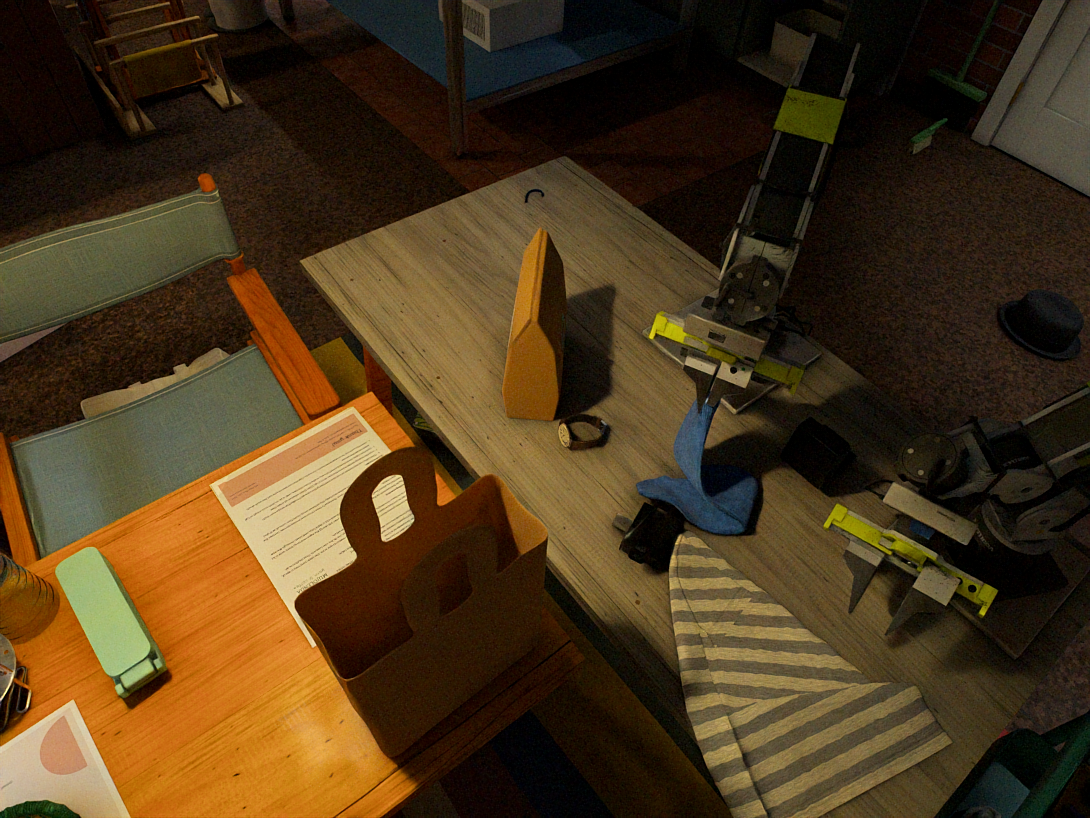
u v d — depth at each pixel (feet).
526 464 3.304
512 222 4.444
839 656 2.757
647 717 4.940
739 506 3.106
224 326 7.096
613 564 3.006
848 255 8.322
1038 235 8.802
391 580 2.175
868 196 9.123
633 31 10.078
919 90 10.500
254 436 4.539
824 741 2.578
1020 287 8.129
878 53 10.046
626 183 9.001
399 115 9.776
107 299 4.076
